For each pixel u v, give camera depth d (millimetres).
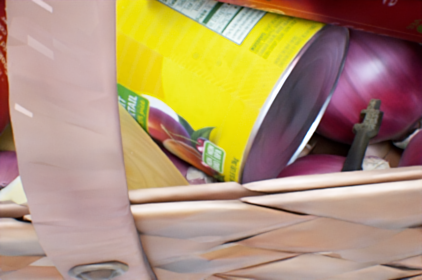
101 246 211
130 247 215
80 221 195
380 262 298
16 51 156
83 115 160
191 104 429
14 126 170
